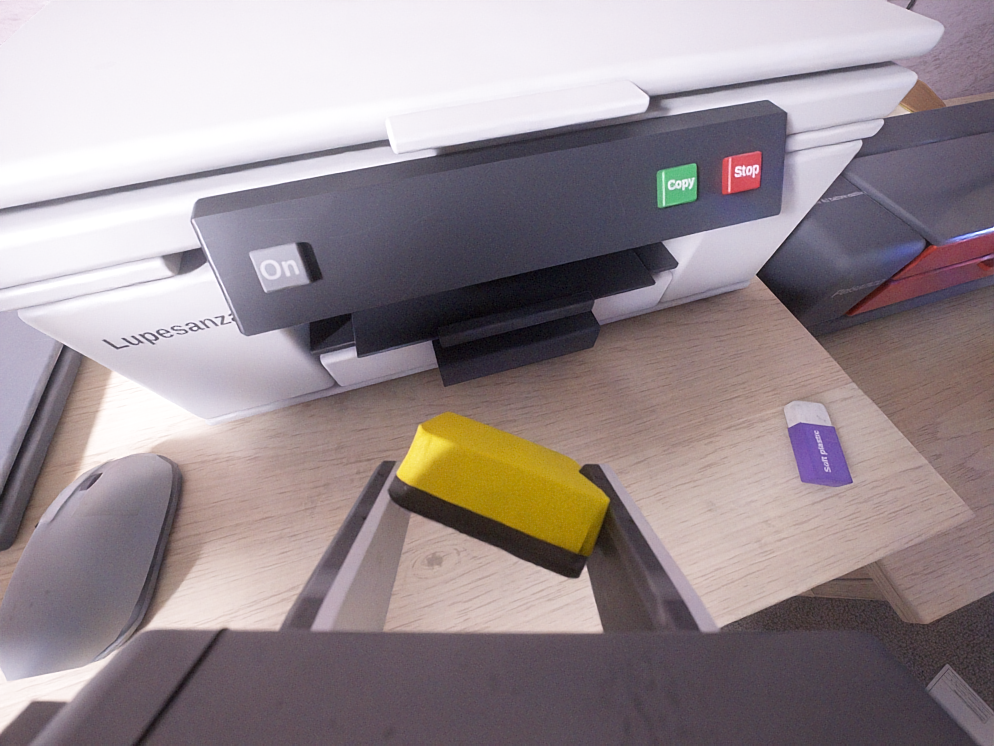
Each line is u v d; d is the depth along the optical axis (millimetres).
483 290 236
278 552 212
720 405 258
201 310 167
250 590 202
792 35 154
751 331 291
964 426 372
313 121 123
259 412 249
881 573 311
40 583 170
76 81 139
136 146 115
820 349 281
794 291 339
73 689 180
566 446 243
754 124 154
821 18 165
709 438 245
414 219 137
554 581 203
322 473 236
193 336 178
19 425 229
